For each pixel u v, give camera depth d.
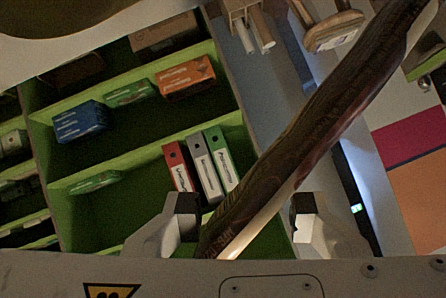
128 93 1.566
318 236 0.136
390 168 1.773
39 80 1.716
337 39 1.359
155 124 1.834
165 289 0.096
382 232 2.146
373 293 0.091
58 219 1.446
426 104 1.792
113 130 1.849
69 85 1.899
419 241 1.719
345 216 2.111
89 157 1.844
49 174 1.509
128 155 1.439
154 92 1.678
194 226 0.142
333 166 2.246
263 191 0.129
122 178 1.671
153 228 0.130
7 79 0.214
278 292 0.094
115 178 1.587
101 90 1.517
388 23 0.120
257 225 0.131
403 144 1.780
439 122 1.776
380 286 0.093
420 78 1.099
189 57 1.535
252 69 2.115
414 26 0.113
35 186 1.723
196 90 1.686
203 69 1.553
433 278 0.093
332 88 0.131
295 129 0.143
